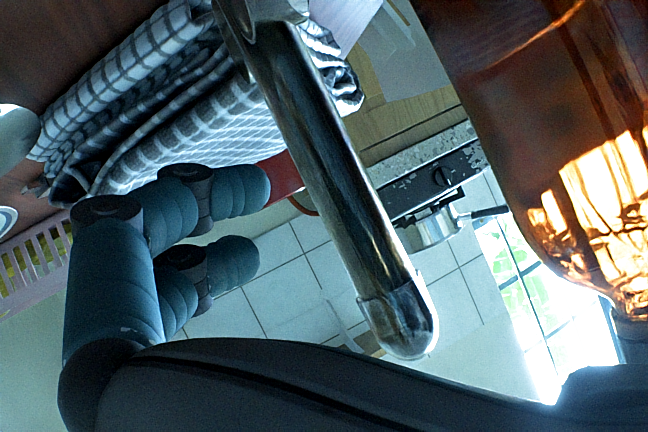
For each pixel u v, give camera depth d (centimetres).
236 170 11.9
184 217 10.6
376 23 55.6
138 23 22.9
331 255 154.9
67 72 23.7
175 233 10.4
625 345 16.5
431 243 122.7
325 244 154.7
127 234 8.5
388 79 60.1
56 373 116.6
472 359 161.9
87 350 5.8
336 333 154.5
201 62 22.4
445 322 159.9
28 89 22.8
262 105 23.7
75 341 6.1
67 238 54.1
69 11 18.4
